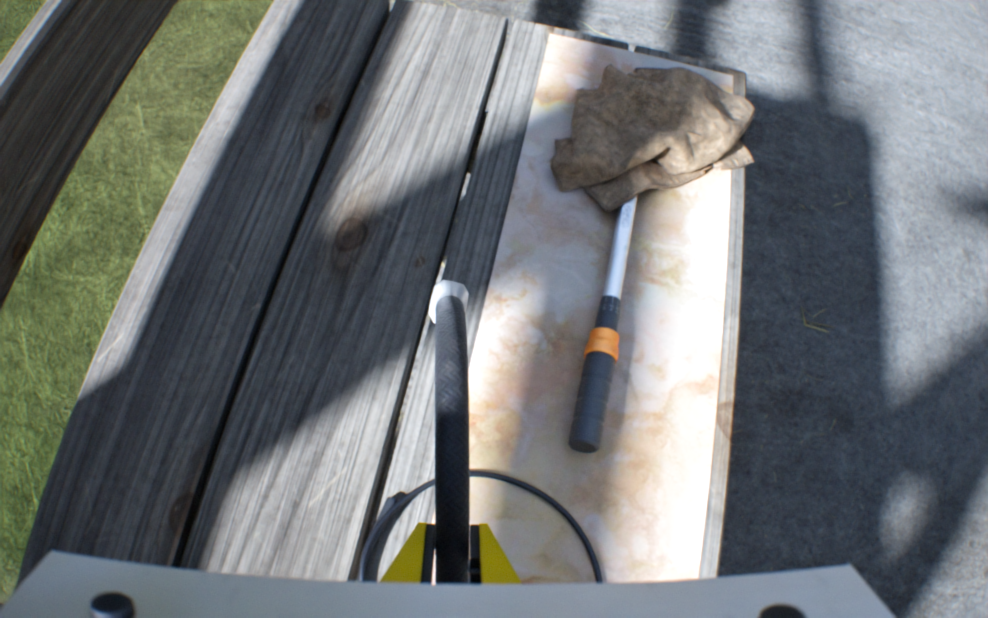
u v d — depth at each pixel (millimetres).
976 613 1182
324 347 688
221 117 807
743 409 1365
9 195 539
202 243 730
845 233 1576
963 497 1300
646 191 796
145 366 664
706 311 733
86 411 638
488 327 708
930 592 1207
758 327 1449
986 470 1329
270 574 588
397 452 647
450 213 768
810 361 1422
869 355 1437
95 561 98
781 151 1671
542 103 844
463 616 94
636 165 772
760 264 1519
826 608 92
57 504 594
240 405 655
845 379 1408
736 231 783
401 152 799
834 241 1563
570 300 728
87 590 91
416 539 168
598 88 849
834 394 1391
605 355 671
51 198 603
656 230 774
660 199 793
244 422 648
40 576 91
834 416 1370
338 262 731
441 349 182
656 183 777
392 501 618
